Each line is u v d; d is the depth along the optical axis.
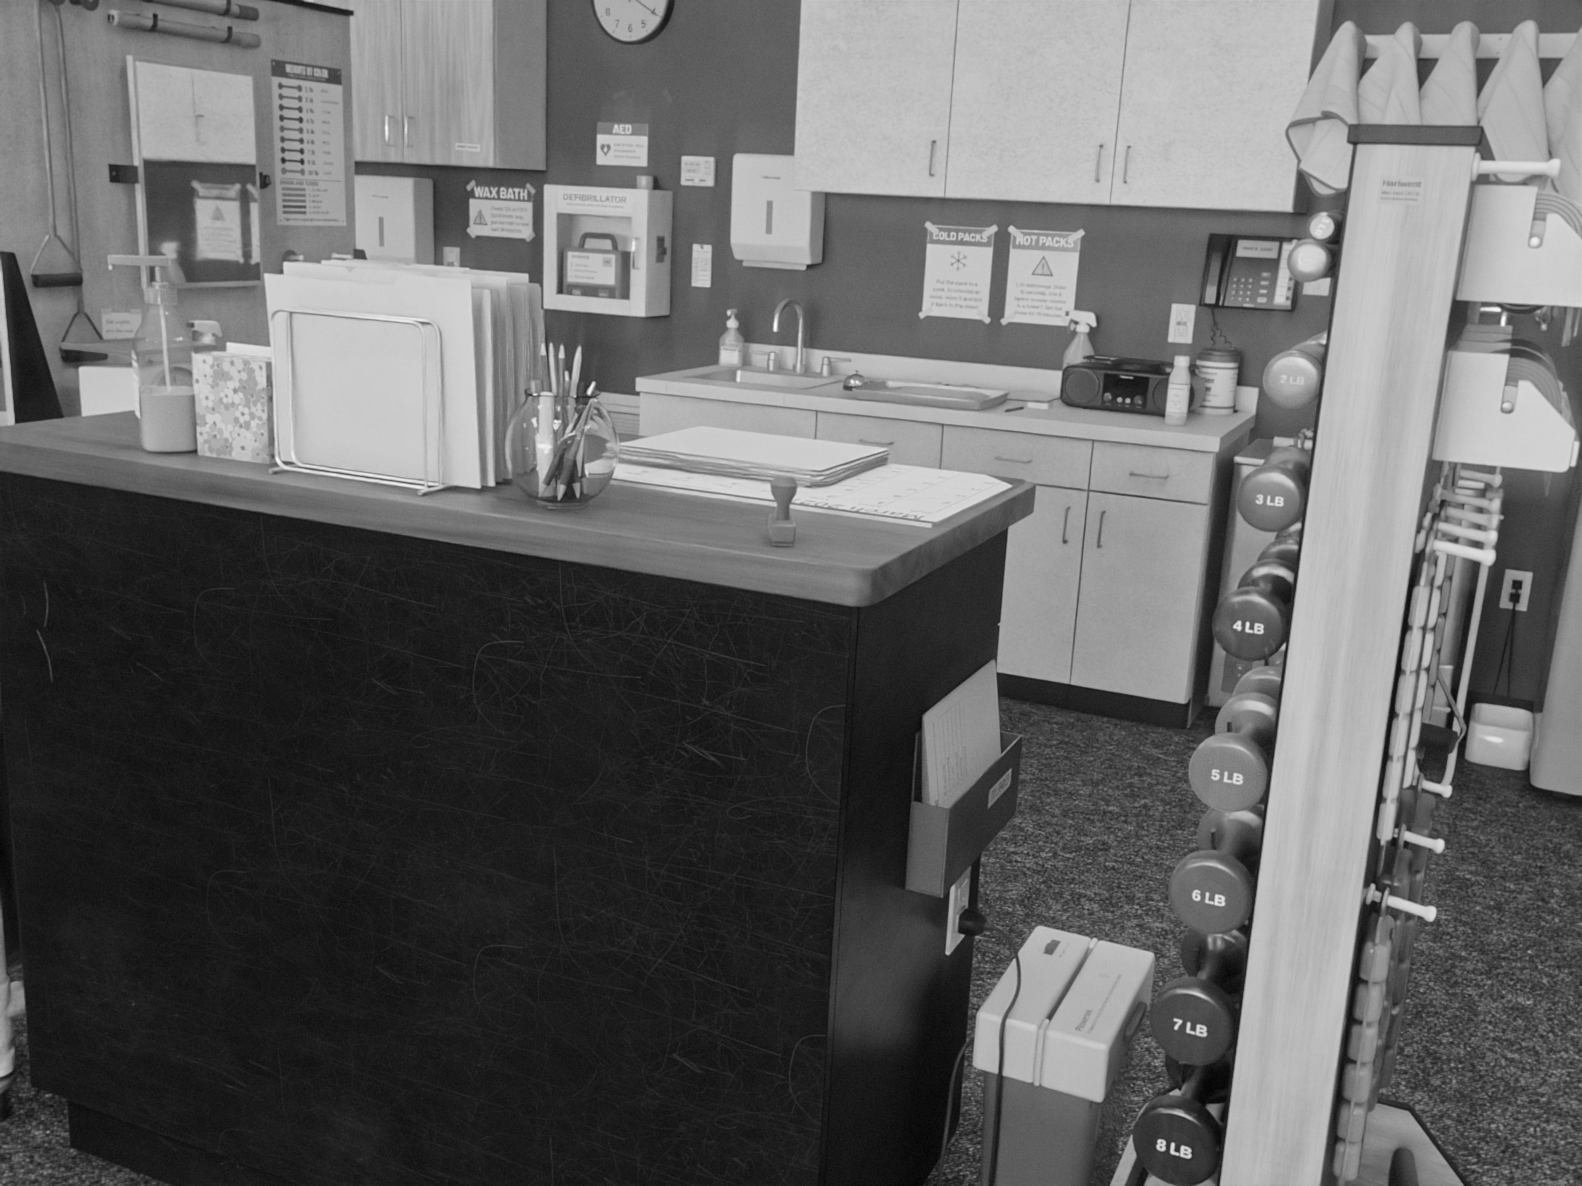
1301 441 1.794
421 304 1.788
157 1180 2.266
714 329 5.418
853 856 1.702
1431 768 4.243
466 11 5.196
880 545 1.655
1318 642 1.370
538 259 5.655
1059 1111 2.070
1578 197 3.775
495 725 1.811
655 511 1.775
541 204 5.602
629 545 1.650
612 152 5.438
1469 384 1.394
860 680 1.641
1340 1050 1.491
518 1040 1.896
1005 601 4.515
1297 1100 1.466
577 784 1.779
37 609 2.092
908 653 1.774
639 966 1.796
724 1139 1.796
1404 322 1.288
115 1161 2.297
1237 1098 1.490
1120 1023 2.078
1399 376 1.298
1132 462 4.277
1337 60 3.992
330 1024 2.025
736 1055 1.765
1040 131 4.487
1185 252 4.707
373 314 1.818
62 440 2.040
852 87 4.692
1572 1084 2.707
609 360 5.619
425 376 1.771
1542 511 4.449
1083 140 4.442
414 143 5.389
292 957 2.028
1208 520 4.257
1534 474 4.438
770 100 5.158
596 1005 1.834
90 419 2.219
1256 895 1.442
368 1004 1.989
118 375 3.521
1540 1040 2.847
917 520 1.770
